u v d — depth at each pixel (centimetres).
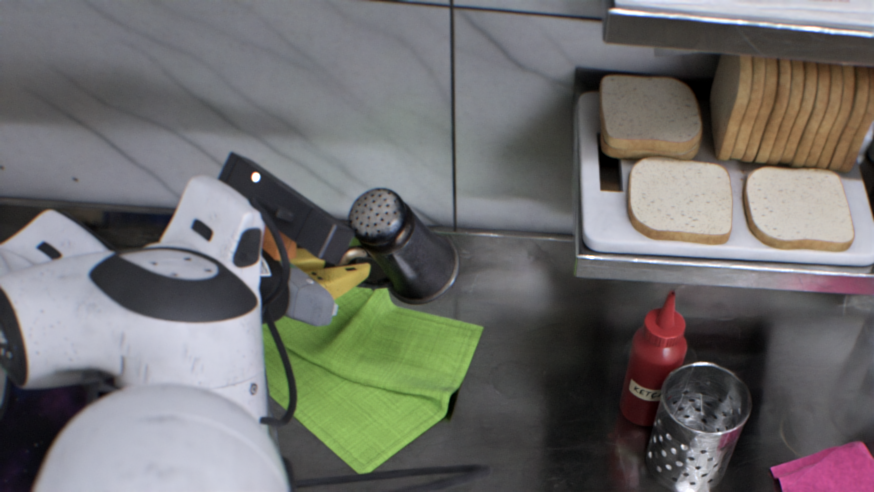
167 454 39.6
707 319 130.2
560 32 104.0
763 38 76.8
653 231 95.1
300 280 80.5
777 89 95.9
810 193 100.3
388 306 124.5
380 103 110.8
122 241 125.5
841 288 100.4
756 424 121.6
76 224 82.7
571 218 125.5
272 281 78.3
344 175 119.1
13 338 63.1
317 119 112.3
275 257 78.9
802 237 96.6
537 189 121.5
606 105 102.3
